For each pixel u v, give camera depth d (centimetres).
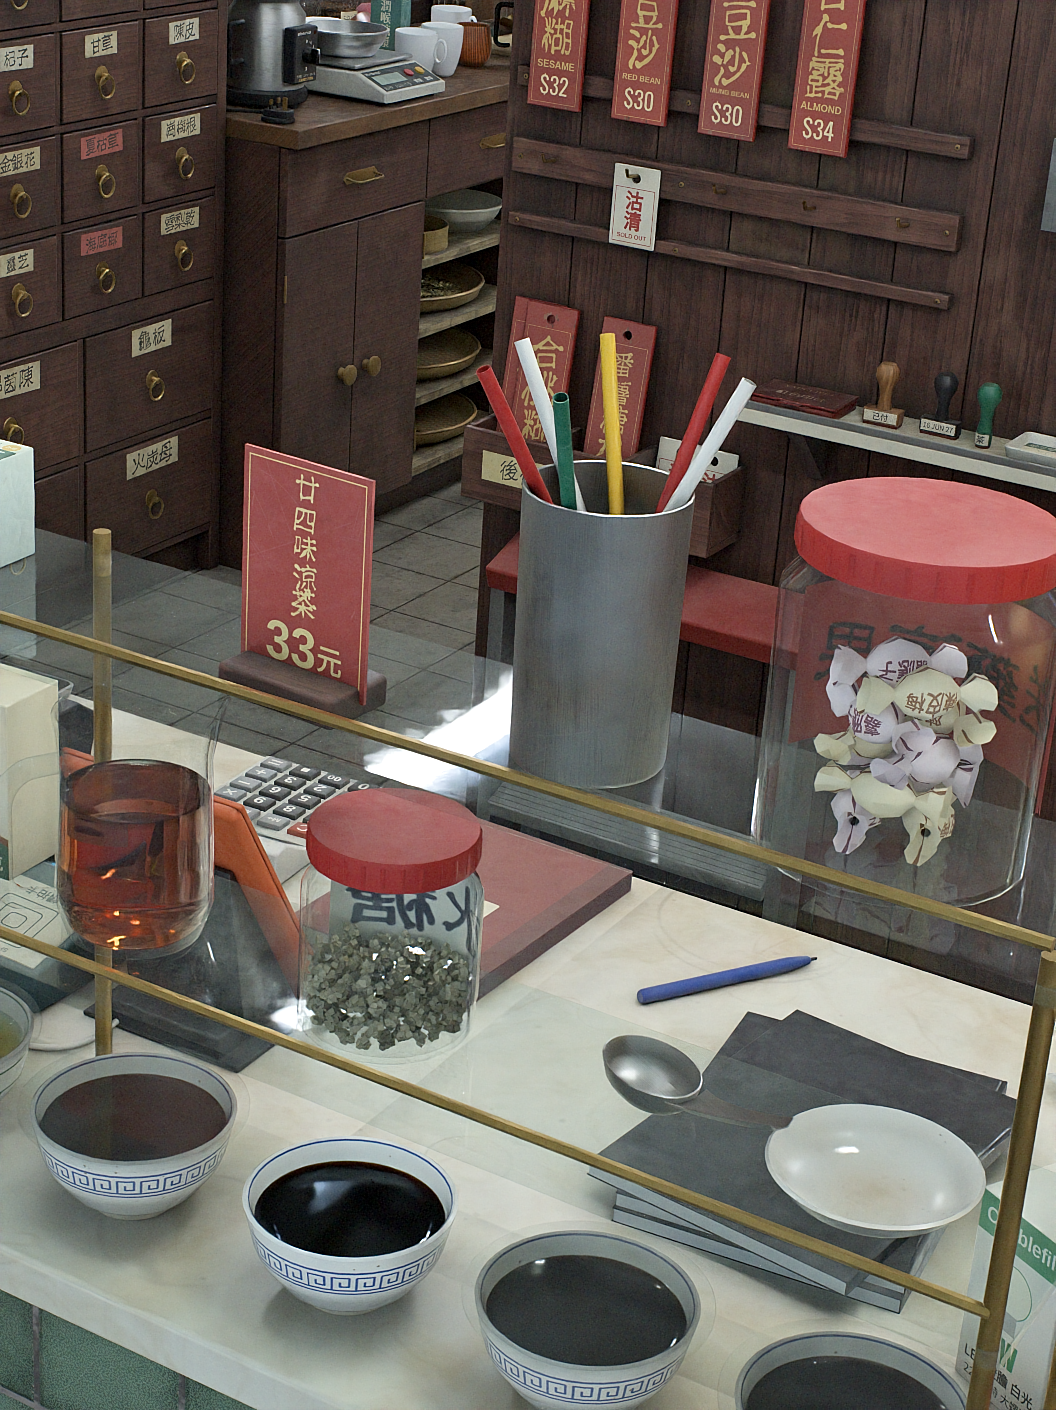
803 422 263.4
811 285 267.9
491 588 288.6
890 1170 116.1
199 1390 132.0
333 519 114.7
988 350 260.0
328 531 115.1
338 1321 132.2
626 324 279.5
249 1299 133.4
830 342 268.9
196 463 469.8
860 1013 165.0
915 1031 163.3
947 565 97.7
